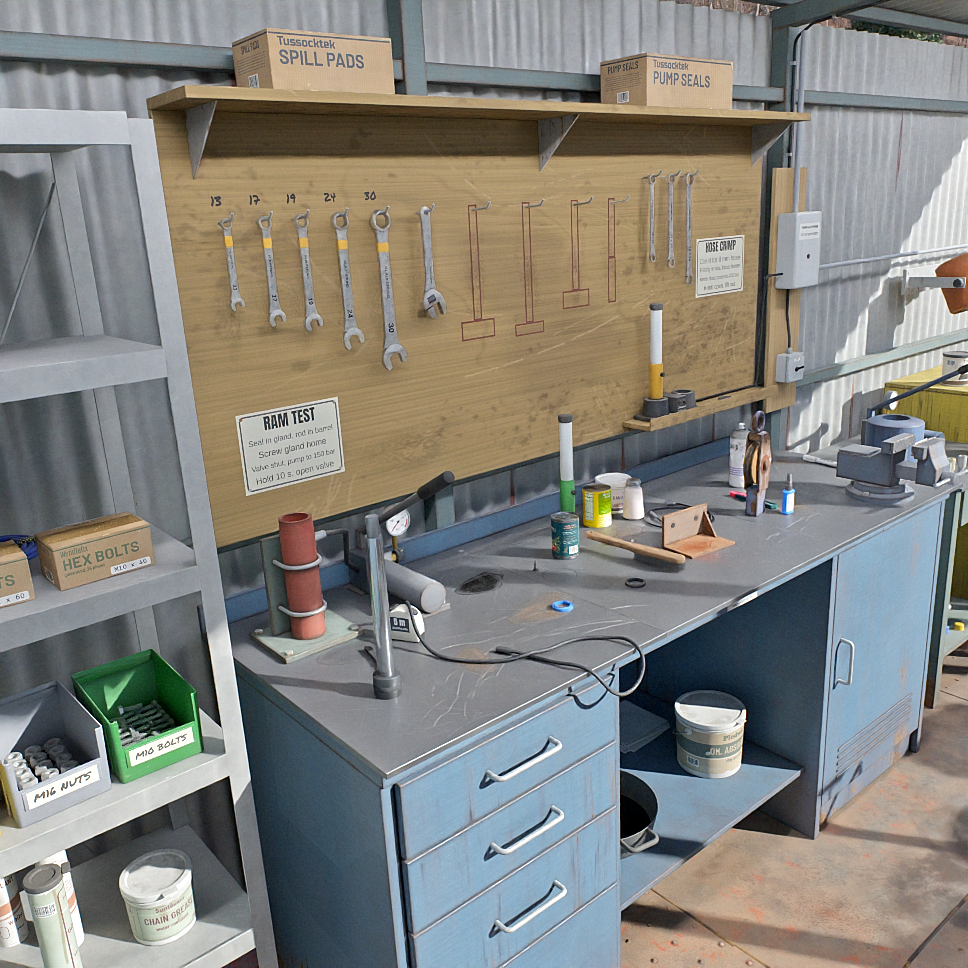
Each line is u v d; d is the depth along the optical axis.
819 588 2.288
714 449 2.926
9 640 1.243
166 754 1.481
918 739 2.833
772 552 2.140
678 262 2.608
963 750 2.845
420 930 1.520
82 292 1.571
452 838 1.526
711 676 2.637
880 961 2.083
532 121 2.160
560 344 2.365
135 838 1.951
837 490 2.561
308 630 1.790
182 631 1.941
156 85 1.676
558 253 2.298
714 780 2.417
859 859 2.404
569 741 1.679
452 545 2.277
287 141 1.774
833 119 3.134
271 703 1.696
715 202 2.663
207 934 1.608
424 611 1.879
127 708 1.593
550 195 2.242
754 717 2.548
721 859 2.433
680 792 2.375
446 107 1.811
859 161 3.309
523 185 2.180
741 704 2.459
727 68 2.357
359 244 1.922
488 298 2.178
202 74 1.736
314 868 1.718
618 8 2.380
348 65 1.664
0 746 1.513
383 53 1.705
